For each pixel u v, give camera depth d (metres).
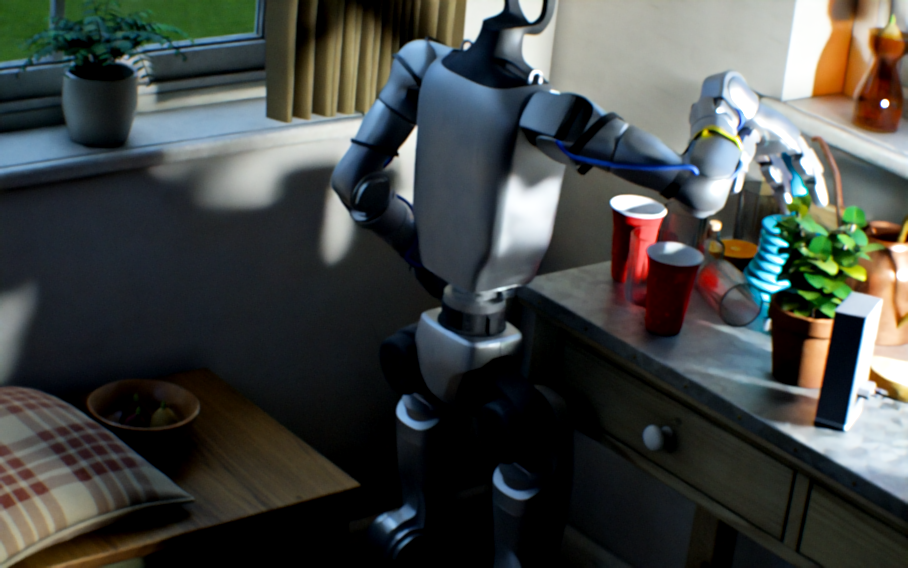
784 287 2.788
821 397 2.427
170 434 2.855
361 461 3.543
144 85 3.140
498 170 2.519
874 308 2.397
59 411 2.793
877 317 2.425
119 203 3.017
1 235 2.904
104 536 2.678
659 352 2.599
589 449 3.564
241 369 3.291
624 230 2.778
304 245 3.279
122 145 2.995
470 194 2.562
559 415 2.660
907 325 2.691
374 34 3.074
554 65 3.468
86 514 2.637
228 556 2.810
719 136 2.484
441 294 2.980
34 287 2.974
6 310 2.957
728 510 2.550
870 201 2.935
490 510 3.780
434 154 2.607
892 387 2.524
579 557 3.609
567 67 3.441
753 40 3.074
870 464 2.350
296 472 2.910
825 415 2.432
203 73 3.219
